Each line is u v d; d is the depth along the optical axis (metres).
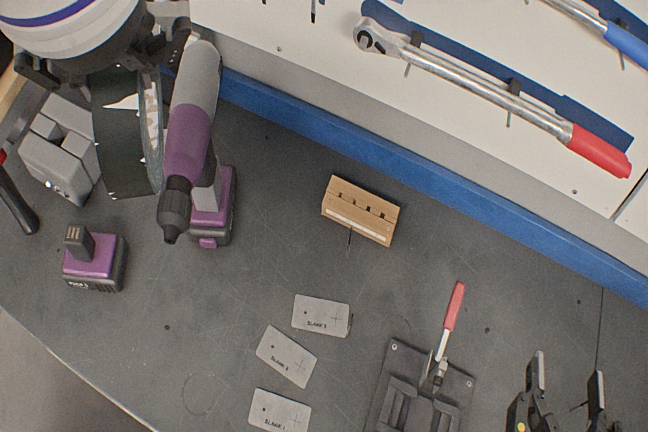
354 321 0.758
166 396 0.697
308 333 0.747
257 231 0.810
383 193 0.850
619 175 0.538
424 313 0.767
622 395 0.717
